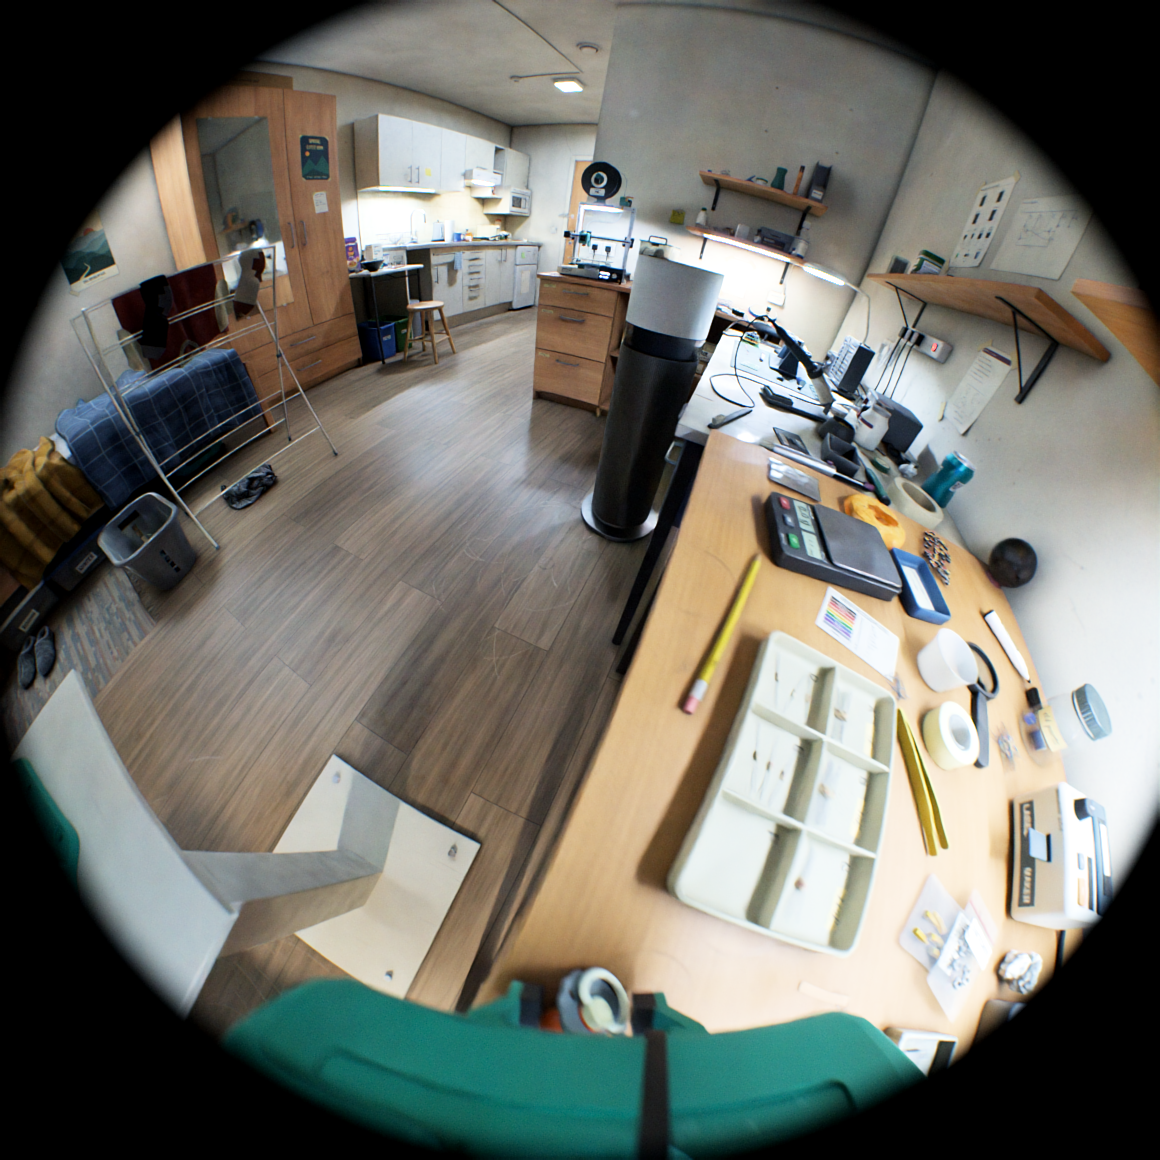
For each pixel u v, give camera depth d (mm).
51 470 501
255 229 1029
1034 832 115
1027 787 168
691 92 879
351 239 1721
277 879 293
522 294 3820
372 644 950
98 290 595
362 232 2024
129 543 822
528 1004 84
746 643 247
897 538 347
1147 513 142
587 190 1259
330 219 1389
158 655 720
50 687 455
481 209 2994
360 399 1927
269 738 700
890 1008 79
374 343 2291
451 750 805
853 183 956
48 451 500
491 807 732
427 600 1082
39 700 404
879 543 320
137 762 502
